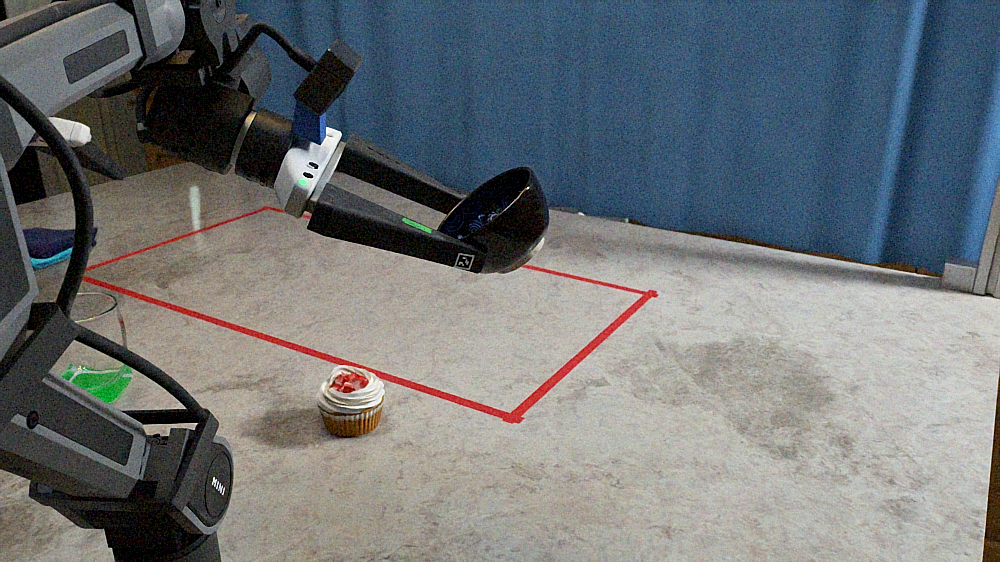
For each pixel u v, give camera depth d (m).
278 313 1.060
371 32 1.600
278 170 0.557
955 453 0.761
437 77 1.558
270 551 0.641
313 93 0.540
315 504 0.695
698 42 1.250
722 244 1.299
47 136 0.325
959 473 0.732
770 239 1.298
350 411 0.776
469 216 0.640
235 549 0.643
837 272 1.186
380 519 0.676
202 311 1.067
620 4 1.303
